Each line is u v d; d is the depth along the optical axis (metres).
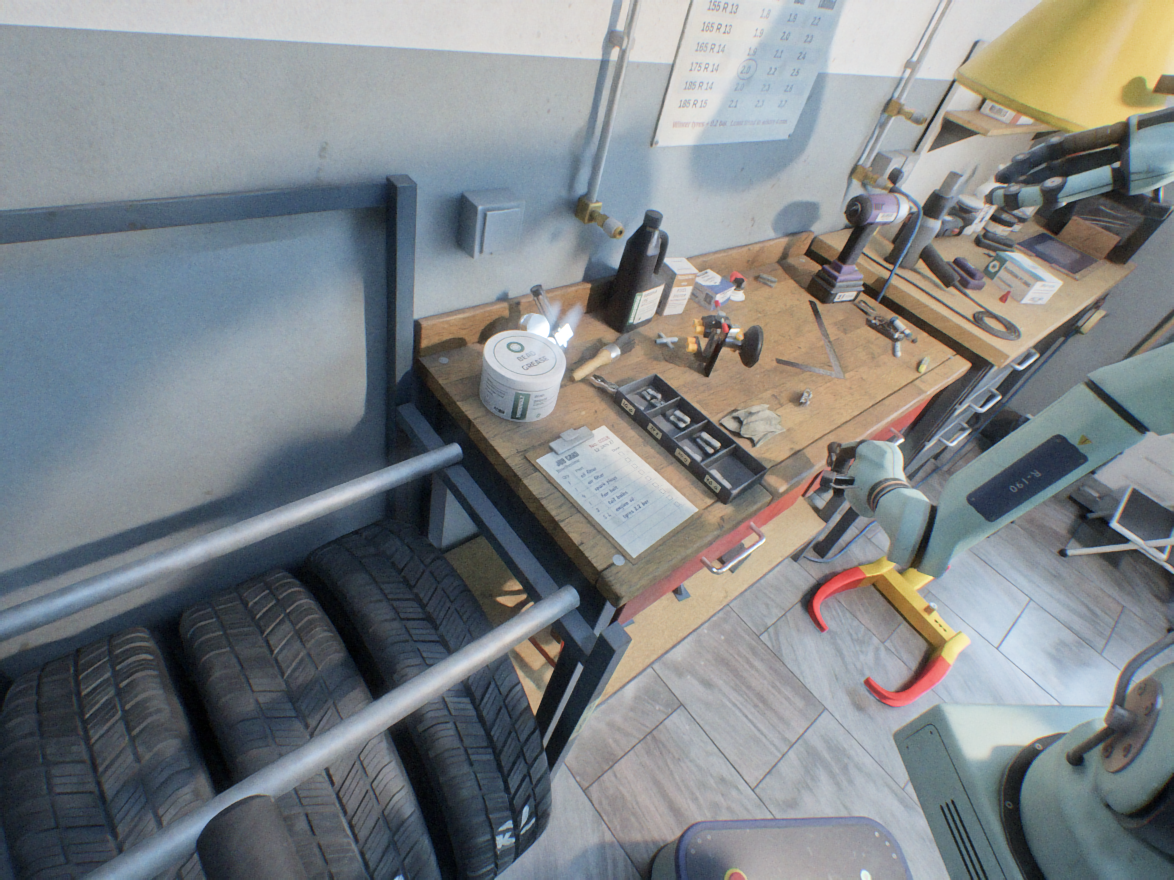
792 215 1.562
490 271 1.018
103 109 0.571
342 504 0.833
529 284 1.099
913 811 1.524
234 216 0.681
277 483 1.019
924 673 1.778
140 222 0.627
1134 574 2.389
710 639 1.742
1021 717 0.565
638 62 0.934
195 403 0.827
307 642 0.814
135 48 0.558
